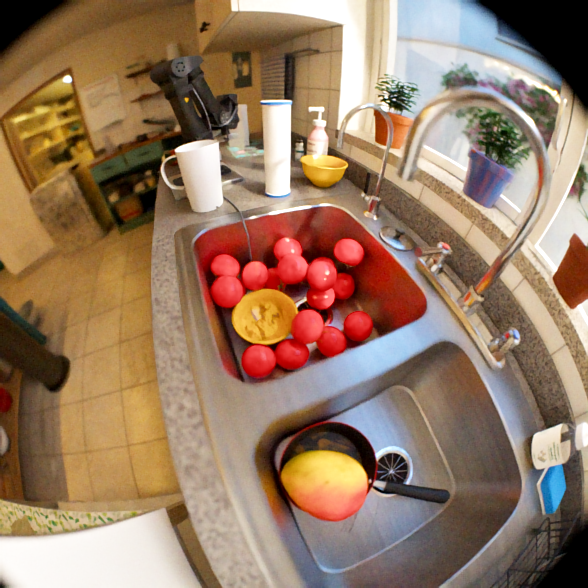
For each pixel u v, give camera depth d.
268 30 0.325
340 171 0.507
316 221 0.547
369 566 0.217
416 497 0.261
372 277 0.488
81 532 0.099
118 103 1.202
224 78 1.301
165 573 0.153
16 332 0.786
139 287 1.617
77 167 1.458
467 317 0.295
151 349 1.314
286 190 0.528
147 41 0.747
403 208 0.461
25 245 1.664
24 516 0.159
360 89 0.437
